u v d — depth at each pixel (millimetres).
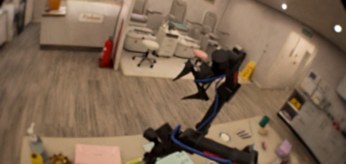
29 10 2784
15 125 1159
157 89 2769
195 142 496
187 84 3263
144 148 836
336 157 1934
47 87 1836
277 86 5349
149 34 3663
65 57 2553
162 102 2532
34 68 1986
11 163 832
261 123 1408
